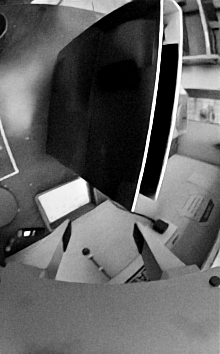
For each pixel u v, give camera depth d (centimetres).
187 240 35.1
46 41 24.6
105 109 16.1
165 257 8.4
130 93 13.0
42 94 29.7
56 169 38.8
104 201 56.0
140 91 12.1
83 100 19.6
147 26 9.8
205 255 29.3
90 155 19.3
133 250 36.1
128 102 13.3
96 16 28.2
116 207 52.6
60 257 10.2
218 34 88.0
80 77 19.9
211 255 11.5
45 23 22.1
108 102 15.6
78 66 20.2
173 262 7.8
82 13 25.6
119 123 14.6
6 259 34.5
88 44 17.6
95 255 36.2
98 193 52.4
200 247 31.9
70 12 23.8
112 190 16.4
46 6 19.5
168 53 13.1
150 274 8.7
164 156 15.9
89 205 49.9
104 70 15.5
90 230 44.4
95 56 16.6
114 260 34.2
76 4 74.1
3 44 16.5
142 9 9.5
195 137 72.0
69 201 44.0
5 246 34.1
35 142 32.7
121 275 27.7
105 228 44.5
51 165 37.5
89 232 43.8
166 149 15.6
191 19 99.0
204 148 69.9
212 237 33.4
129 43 11.9
